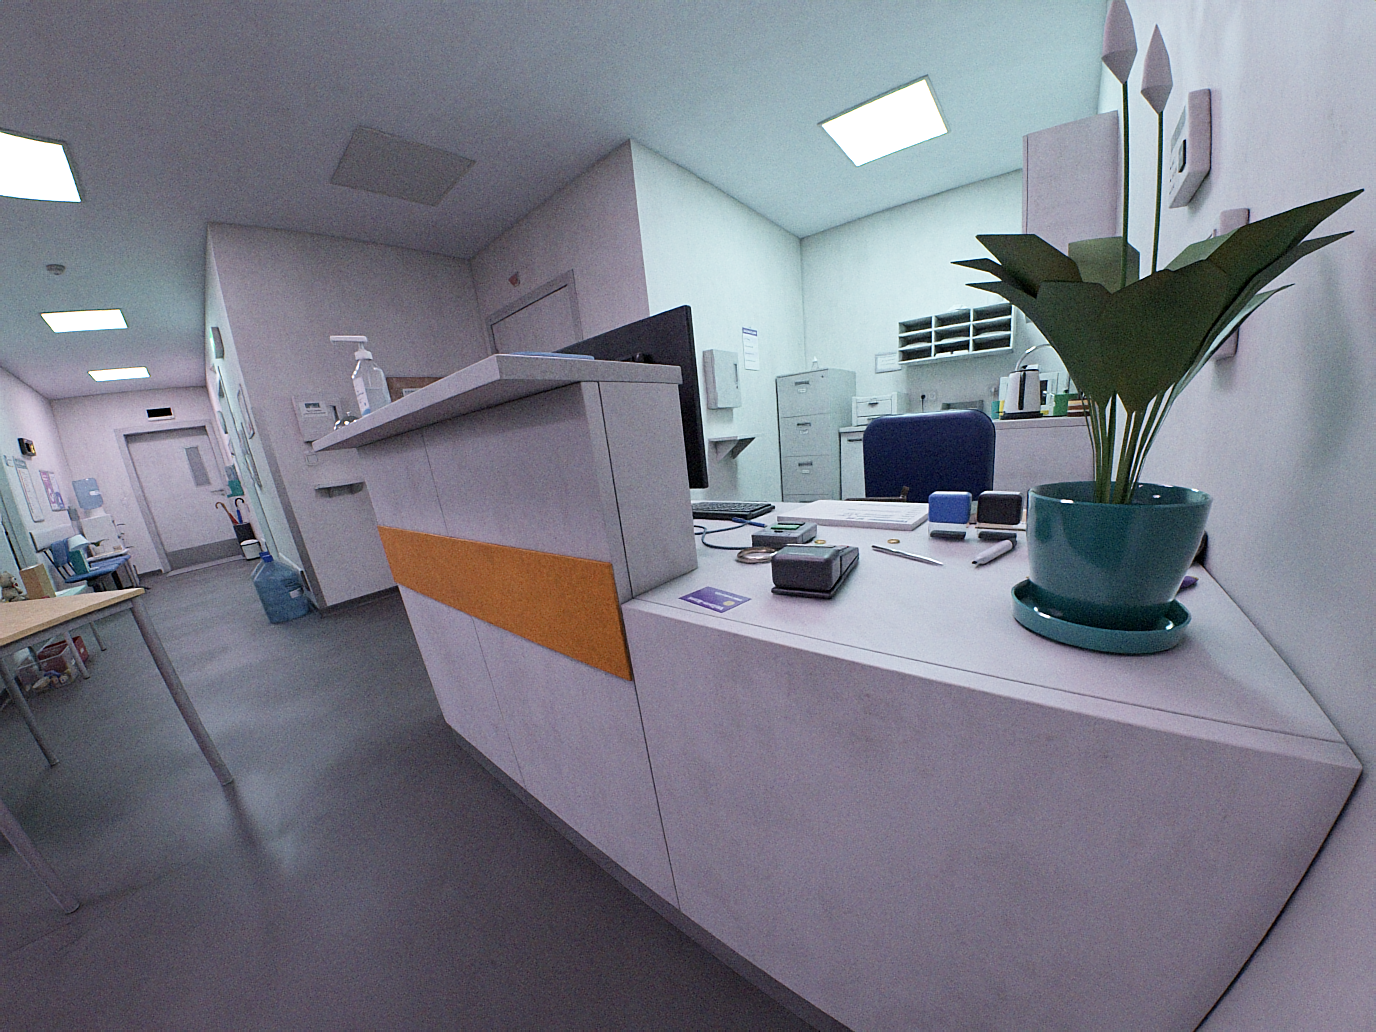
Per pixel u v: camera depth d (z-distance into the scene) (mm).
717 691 513
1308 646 280
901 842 416
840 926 512
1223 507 468
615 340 829
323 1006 681
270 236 2370
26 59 911
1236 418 448
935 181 2853
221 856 1002
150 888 877
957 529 783
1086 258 395
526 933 833
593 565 579
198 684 2002
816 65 1775
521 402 580
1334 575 259
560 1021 679
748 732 502
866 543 750
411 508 984
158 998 629
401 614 2806
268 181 1943
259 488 3462
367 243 2804
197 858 988
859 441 3556
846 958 525
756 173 2647
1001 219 2853
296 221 2368
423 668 2026
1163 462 739
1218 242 324
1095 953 325
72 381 3849
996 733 329
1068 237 1558
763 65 1759
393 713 1664
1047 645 376
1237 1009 248
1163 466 737
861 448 3555
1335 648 248
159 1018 593
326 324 2698
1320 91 244
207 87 1266
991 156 2546
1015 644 384
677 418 629
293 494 2683
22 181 1270
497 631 874
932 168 2685
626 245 2414
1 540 2583
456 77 1598
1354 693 222
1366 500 231
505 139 2050
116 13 876
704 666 514
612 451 542
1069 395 1923
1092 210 1487
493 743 1145
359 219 2513
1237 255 230
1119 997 321
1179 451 652
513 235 2970
